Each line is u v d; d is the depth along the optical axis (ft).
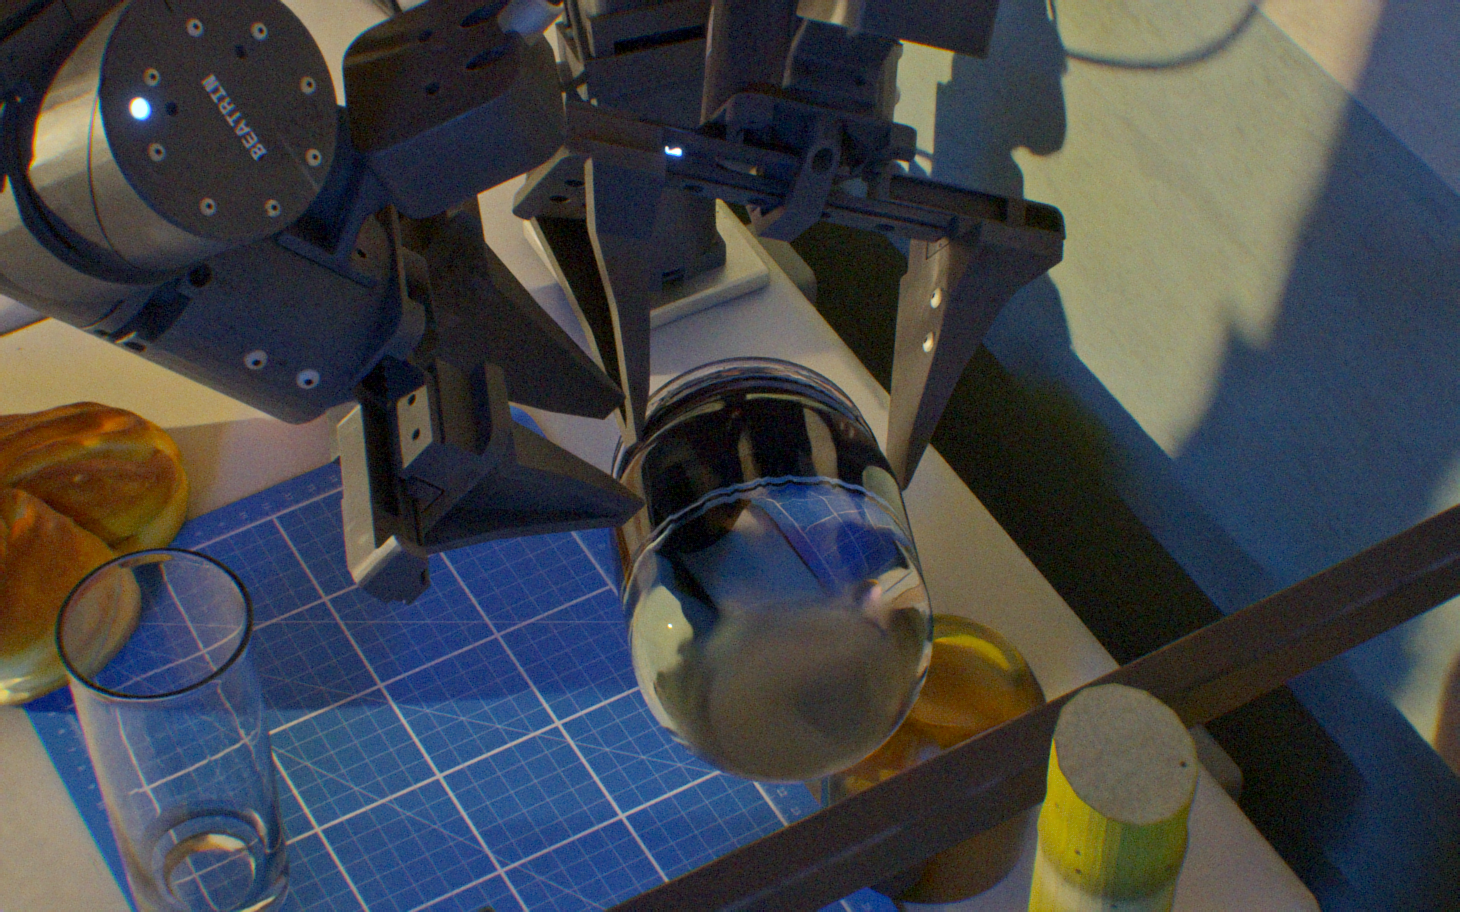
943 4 2.765
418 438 2.533
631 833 3.770
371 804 3.801
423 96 2.446
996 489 4.828
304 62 2.332
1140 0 3.887
